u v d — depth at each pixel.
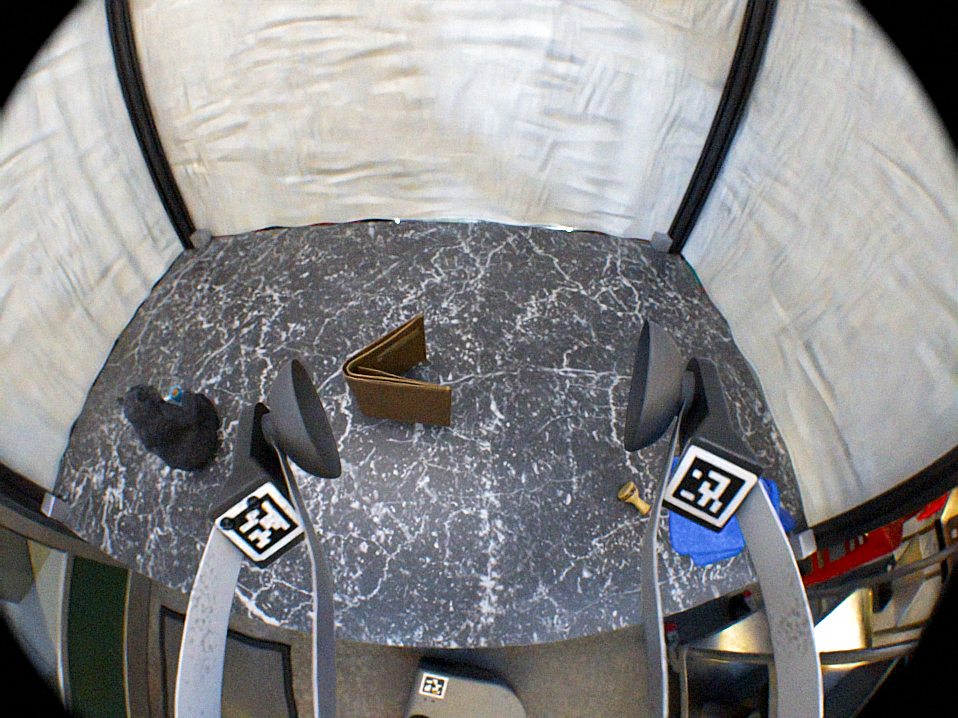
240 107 0.439
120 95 0.274
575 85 0.456
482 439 0.395
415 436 0.392
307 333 0.482
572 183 0.629
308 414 0.109
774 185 0.377
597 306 0.554
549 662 0.695
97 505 0.260
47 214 0.213
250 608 0.245
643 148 0.536
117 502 0.274
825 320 0.318
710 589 0.273
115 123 0.299
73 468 0.278
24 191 0.144
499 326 0.509
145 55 0.255
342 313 0.511
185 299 0.525
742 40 0.278
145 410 0.242
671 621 0.742
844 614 0.271
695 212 0.603
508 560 0.309
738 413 0.430
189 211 0.602
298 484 0.342
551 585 0.292
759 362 0.476
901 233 0.151
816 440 0.326
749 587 0.768
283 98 0.442
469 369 0.457
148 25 0.201
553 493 0.356
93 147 0.269
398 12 0.341
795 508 0.323
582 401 0.434
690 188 0.577
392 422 0.402
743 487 0.053
